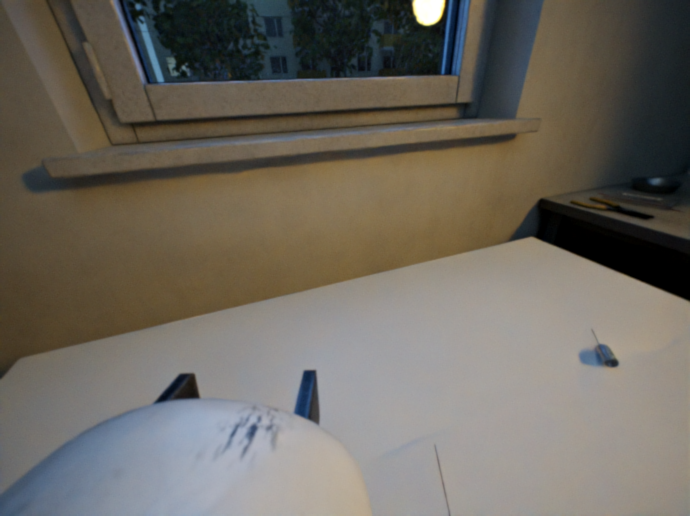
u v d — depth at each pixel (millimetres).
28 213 449
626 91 717
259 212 566
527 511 216
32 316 524
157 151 424
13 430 295
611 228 649
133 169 425
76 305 540
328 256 670
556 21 572
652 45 675
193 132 568
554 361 337
